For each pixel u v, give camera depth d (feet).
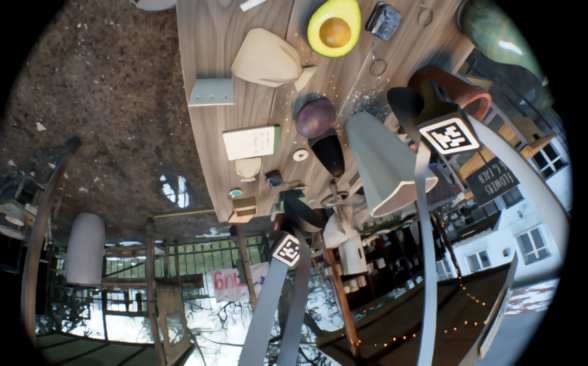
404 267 6.265
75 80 1.438
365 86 0.860
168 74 2.266
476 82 1.657
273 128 1.014
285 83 0.784
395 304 7.311
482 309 2.678
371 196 0.876
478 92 0.451
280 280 0.347
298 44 0.605
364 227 4.371
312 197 2.103
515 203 10.001
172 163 4.219
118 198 4.668
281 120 1.003
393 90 0.226
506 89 3.154
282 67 0.661
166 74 2.250
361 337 5.593
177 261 8.772
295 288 0.237
